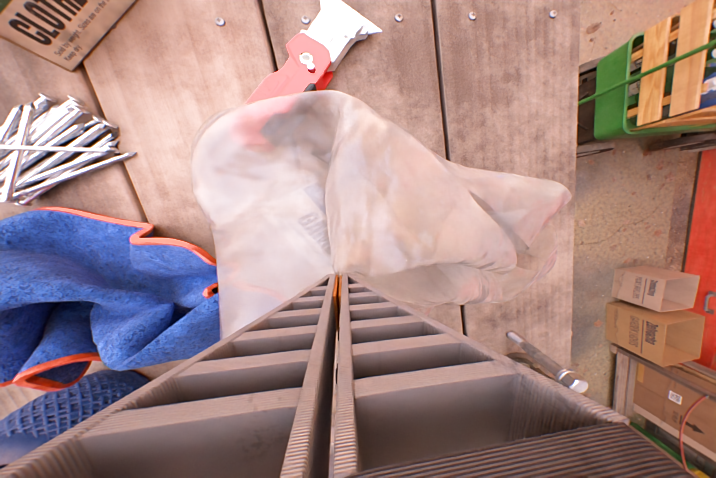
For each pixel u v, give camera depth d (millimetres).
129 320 146
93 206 164
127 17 144
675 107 600
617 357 1301
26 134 140
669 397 1204
